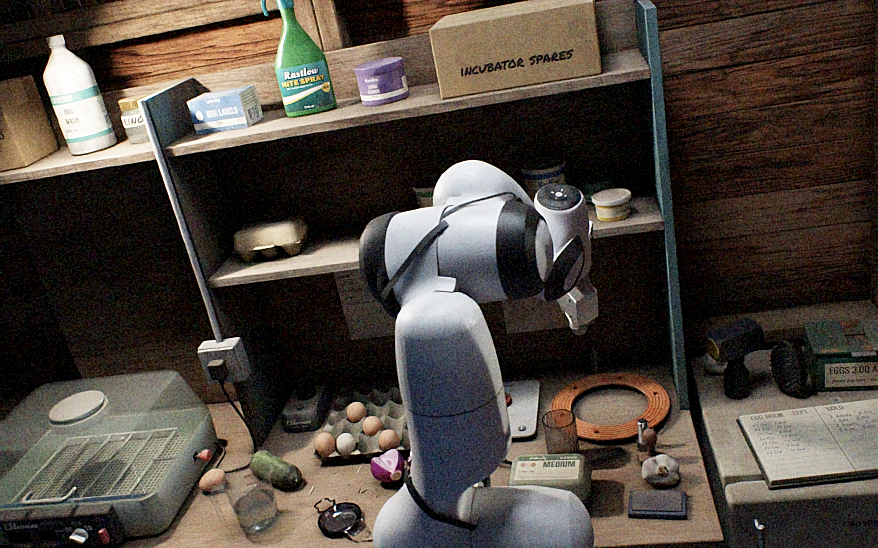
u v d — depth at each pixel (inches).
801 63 67.19
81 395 69.50
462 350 31.77
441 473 33.48
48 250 78.73
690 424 65.31
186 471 68.93
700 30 67.08
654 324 73.89
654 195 66.09
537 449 66.14
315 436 74.27
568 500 35.29
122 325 81.24
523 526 34.53
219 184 72.28
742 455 60.68
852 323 67.38
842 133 69.04
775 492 56.70
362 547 59.38
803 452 58.81
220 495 68.68
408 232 34.25
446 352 31.62
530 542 34.27
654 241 70.65
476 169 37.07
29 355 89.46
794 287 75.14
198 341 80.88
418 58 66.73
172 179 64.46
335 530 61.66
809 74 67.46
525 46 57.42
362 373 80.01
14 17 73.97
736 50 67.37
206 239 68.60
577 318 55.31
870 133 68.75
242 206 74.21
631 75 56.78
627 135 67.17
